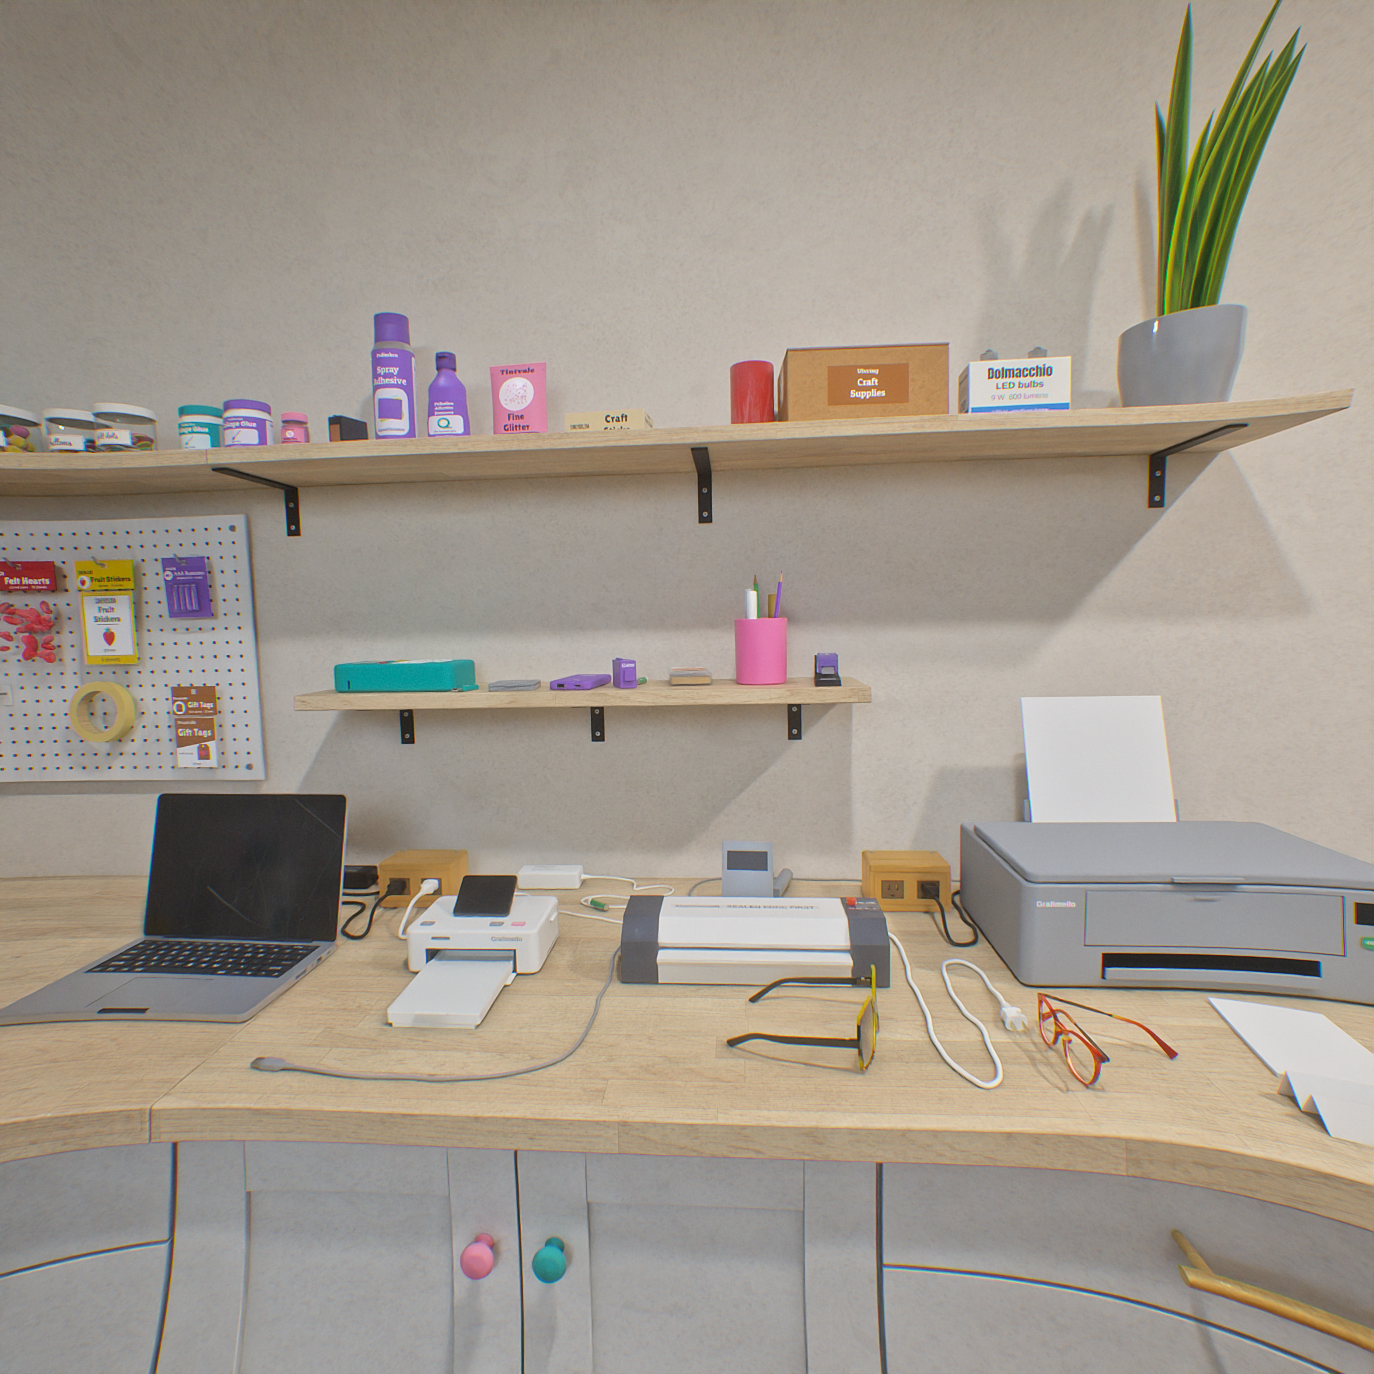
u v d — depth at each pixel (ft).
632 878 4.800
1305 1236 2.478
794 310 4.431
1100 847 3.577
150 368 4.773
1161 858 3.399
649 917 3.501
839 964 3.308
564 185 4.469
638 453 3.985
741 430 3.754
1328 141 4.170
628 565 4.645
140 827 5.069
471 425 4.644
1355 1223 2.364
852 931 3.388
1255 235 4.213
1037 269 4.303
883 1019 3.099
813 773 4.671
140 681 4.892
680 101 4.374
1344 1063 2.810
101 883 4.953
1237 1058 2.802
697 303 4.471
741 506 4.558
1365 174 4.173
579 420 4.032
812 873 4.730
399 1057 2.908
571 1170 2.665
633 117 4.403
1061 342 4.329
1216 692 4.437
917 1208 2.576
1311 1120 2.533
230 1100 2.666
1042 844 3.646
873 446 3.969
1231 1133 2.433
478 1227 2.715
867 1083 2.682
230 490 4.804
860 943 3.348
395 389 4.167
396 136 4.521
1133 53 4.189
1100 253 4.270
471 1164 2.694
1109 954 3.463
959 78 4.250
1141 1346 2.552
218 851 4.016
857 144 4.319
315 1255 2.805
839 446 3.946
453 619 4.765
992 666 4.527
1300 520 4.317
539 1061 2.863
